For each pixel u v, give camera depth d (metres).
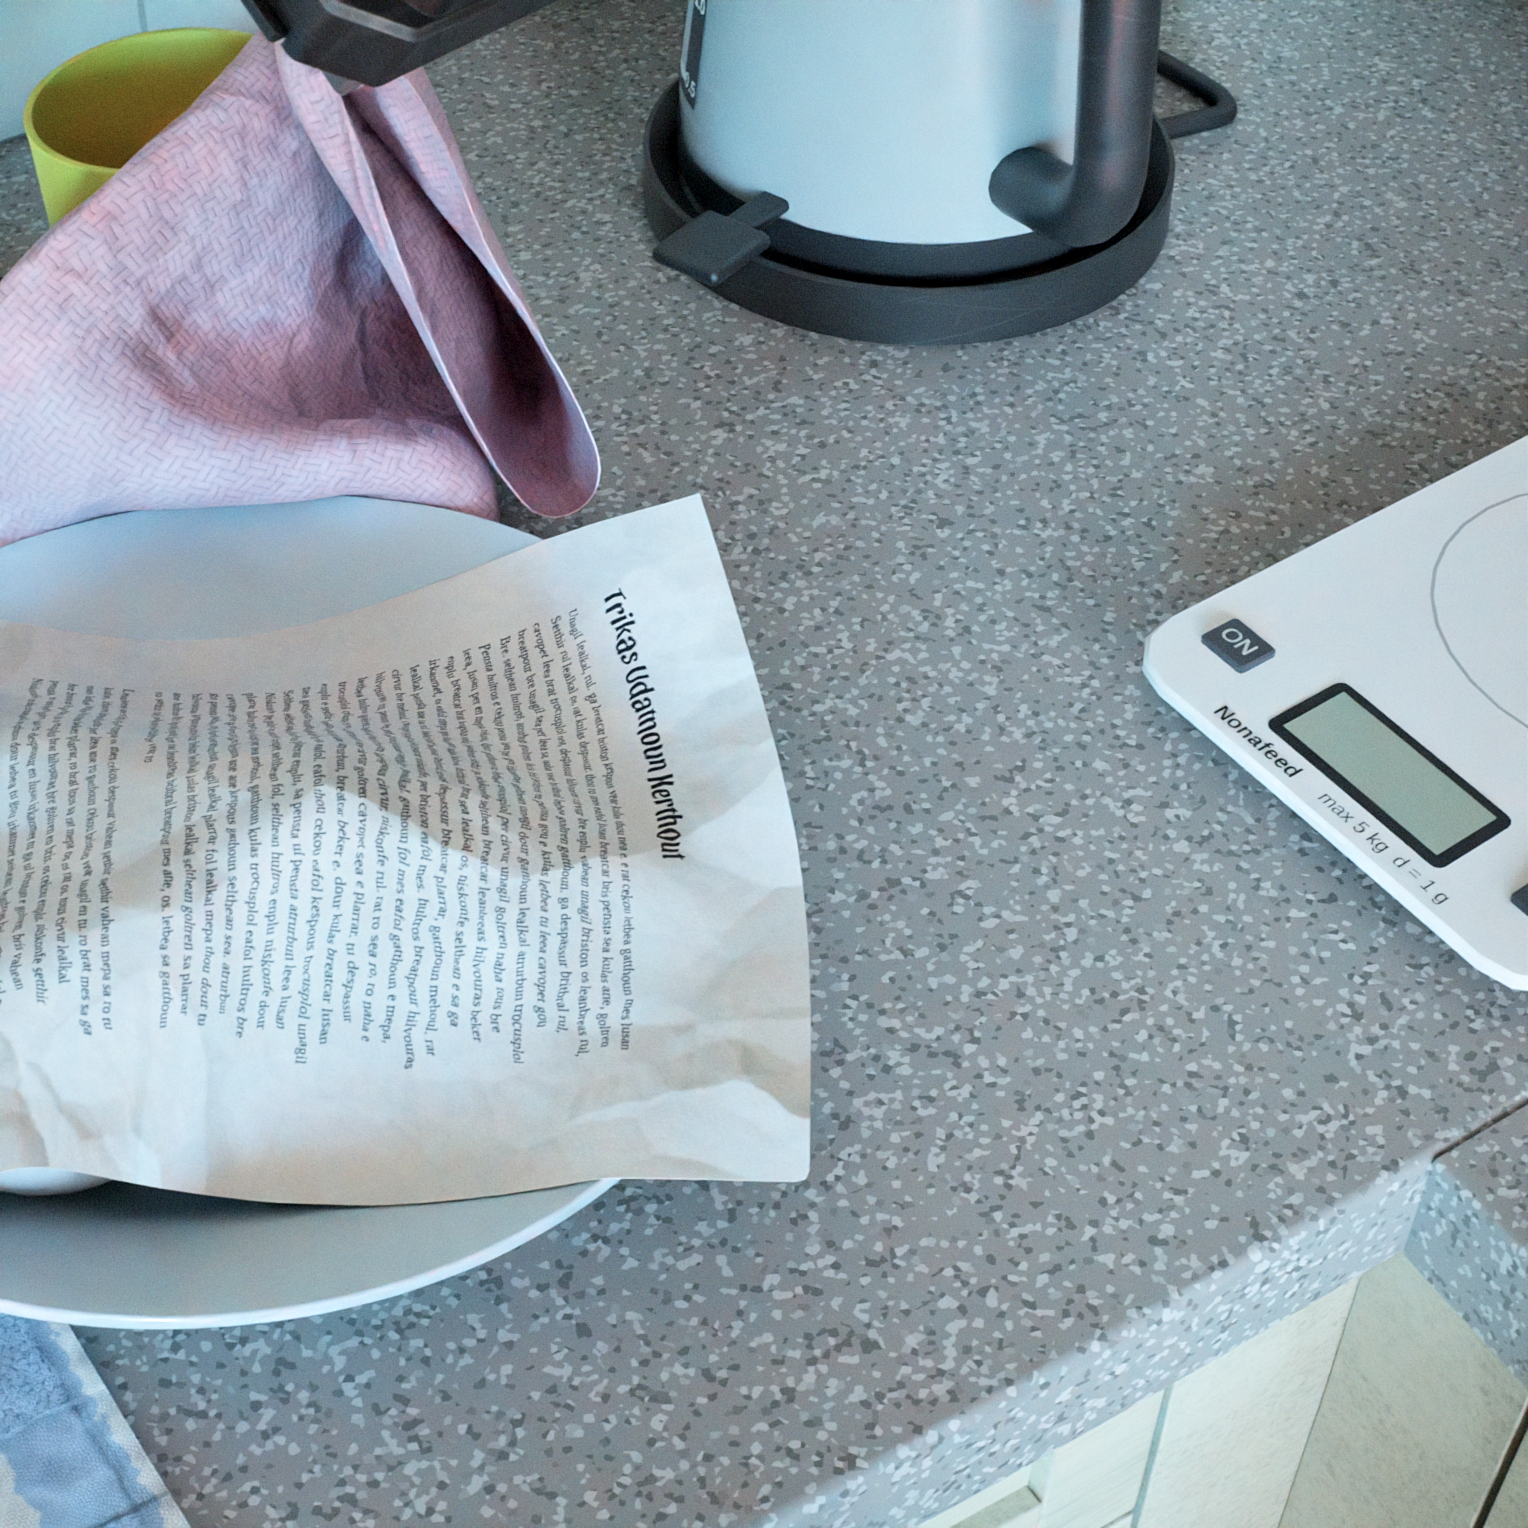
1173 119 0.950
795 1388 0.590
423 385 0.810
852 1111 0.645
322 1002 0.602
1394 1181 0.633
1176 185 0.936
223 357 0.726
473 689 0.703
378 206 0.688
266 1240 0.578
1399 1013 0.668
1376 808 0.693
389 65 0.594
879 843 0.708
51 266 0.682
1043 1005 0.669
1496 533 0.774
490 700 0.699
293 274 0.745
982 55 0.808
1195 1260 0.615
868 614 0.772
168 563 0.728
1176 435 0.833
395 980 0.607
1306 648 0.737
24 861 0.605
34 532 0.723
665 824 0.653
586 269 0.893
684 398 0.843
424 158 0.700
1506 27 1.029
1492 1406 0.722
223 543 0.731
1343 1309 0.769
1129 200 0.782
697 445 0.826
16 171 0.938
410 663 0.712
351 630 0.720
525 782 0.654
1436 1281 0.653
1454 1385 0.735
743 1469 0.575
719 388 0.846
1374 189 0.938
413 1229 0.575
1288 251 0.908
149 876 0.593
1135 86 0.754
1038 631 0.767
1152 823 0.714
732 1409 0.586
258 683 0.710
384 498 0.735
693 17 0.857
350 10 0.577
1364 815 0.692
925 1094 0.649
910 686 0.751
